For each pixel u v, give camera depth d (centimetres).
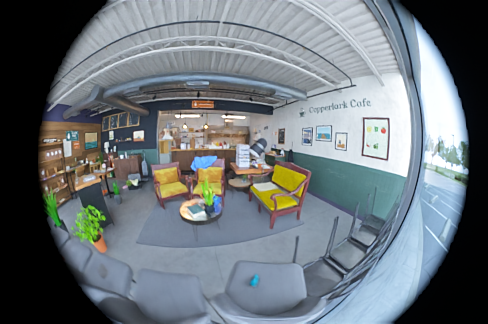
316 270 66.4
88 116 137.9
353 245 81.5
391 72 78.3
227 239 160.1
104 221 82.8
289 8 54.5
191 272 91.5
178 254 113.7
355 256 65.9
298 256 126.2
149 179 357.4
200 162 281.4
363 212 171.3
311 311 11.6
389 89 99.0
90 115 148.7
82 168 114.5
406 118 81.1
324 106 266.7
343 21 46.0
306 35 96.9
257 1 49.3
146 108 319.5
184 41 107.3
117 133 291.1
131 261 64.0
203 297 30.3
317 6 38.5
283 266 53.8
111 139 278.8
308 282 56.1
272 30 101.7
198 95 258.9
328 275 57.2
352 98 187.9
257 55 136.2
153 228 145.6
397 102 91.4
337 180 245.1
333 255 78.1
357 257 63.5
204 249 134.6
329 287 44.8
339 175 240.2
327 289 43.6
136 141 335.3
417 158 33.8
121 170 292.9
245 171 287.0
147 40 68.0
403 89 68.6
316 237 158.6
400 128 98.0
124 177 301.3
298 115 365.6
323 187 284.7
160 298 18.2
